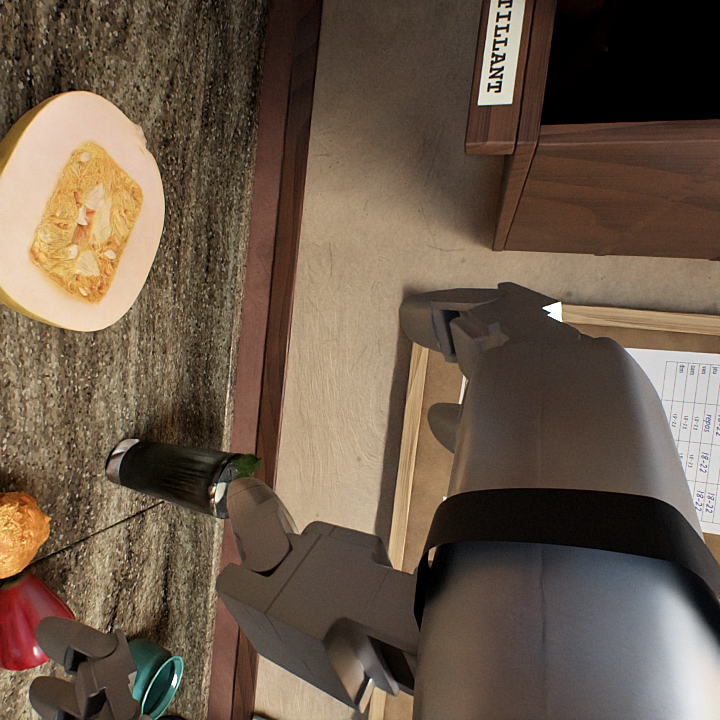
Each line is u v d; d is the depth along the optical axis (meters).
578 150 0.231
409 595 0.076
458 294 0.146
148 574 0.558
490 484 0.063
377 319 0.519
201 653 0.583
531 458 0.062
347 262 0.526
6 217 0.277
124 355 0.473
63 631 0.261
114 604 0.506
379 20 0.502
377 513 0.530
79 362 0.419
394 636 0.070
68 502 0.427
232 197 0.538
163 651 0.528
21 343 0.363
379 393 0.522
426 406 0.490
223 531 0.593
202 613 0.579
